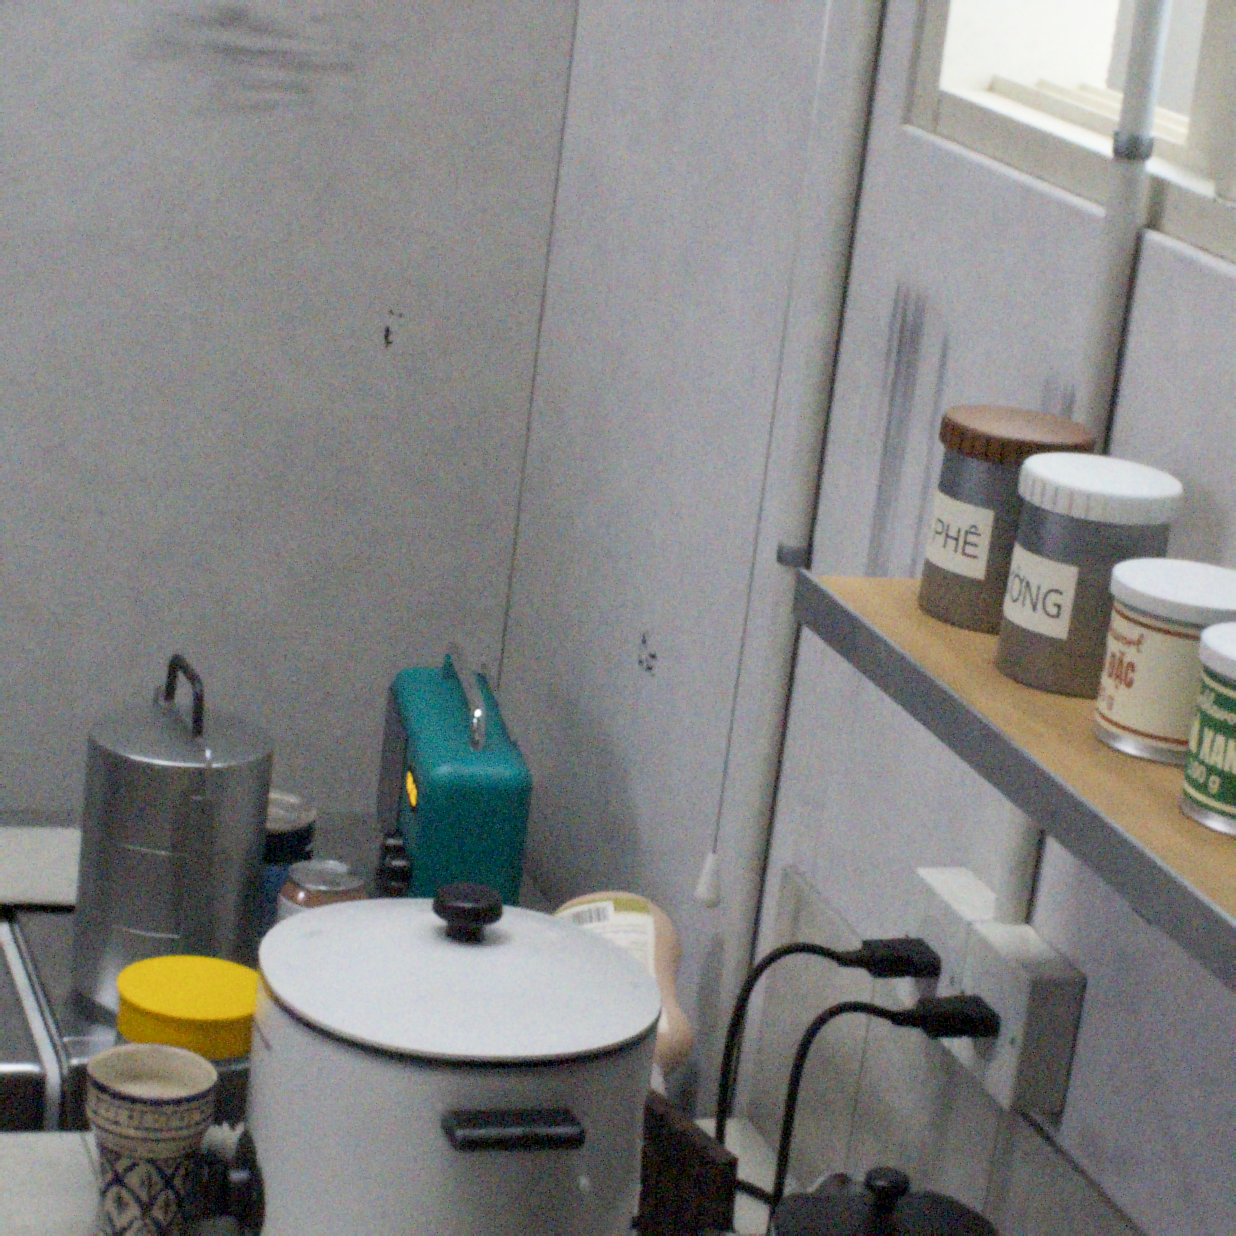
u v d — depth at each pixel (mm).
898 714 2117
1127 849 1403
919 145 2104
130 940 2338
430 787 2511
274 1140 1967
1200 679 1453
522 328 2847
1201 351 1750
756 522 2361
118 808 2318
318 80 2727
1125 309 1833
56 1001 2376
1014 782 1509
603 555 2680
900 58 2135
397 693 2700
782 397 2319
